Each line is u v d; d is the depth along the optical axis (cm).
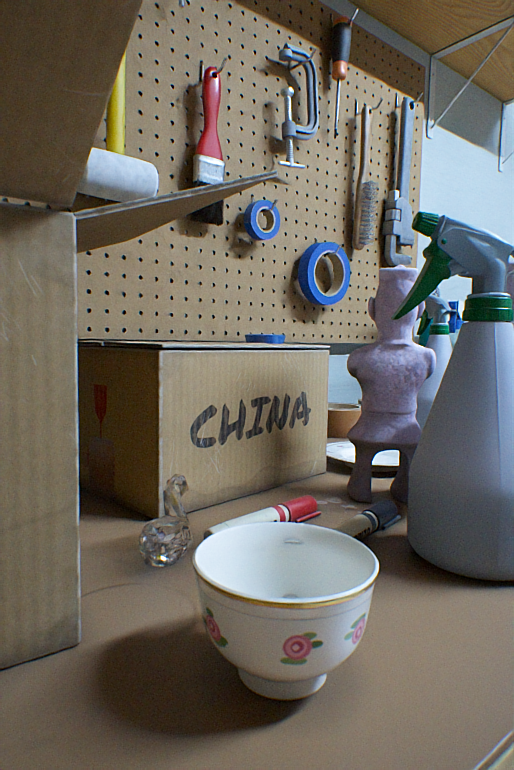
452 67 120.9
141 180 65.8
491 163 137.0
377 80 101.9
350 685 23.8
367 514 42.4
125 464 48.0
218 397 48.6
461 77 124.9
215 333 81.8
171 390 44.5
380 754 19.8
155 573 34.8
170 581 33.7
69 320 24.8
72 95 19.2
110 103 64.4
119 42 17.8
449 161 124.3
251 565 28.0
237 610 20.8
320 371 60.0
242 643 21.0
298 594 27.8
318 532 27.9
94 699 22.6
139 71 70.5
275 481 55.6
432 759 19.6
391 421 50.9
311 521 45.5
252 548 28.0
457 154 126.3
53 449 24.8
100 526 43.4
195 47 75.7
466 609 30.8
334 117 95.1
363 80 99.3
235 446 50.7
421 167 117.3
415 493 37.2
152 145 72.6
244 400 51.1
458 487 34.0
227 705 22.3
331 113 94.5
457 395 35.6
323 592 27.3
